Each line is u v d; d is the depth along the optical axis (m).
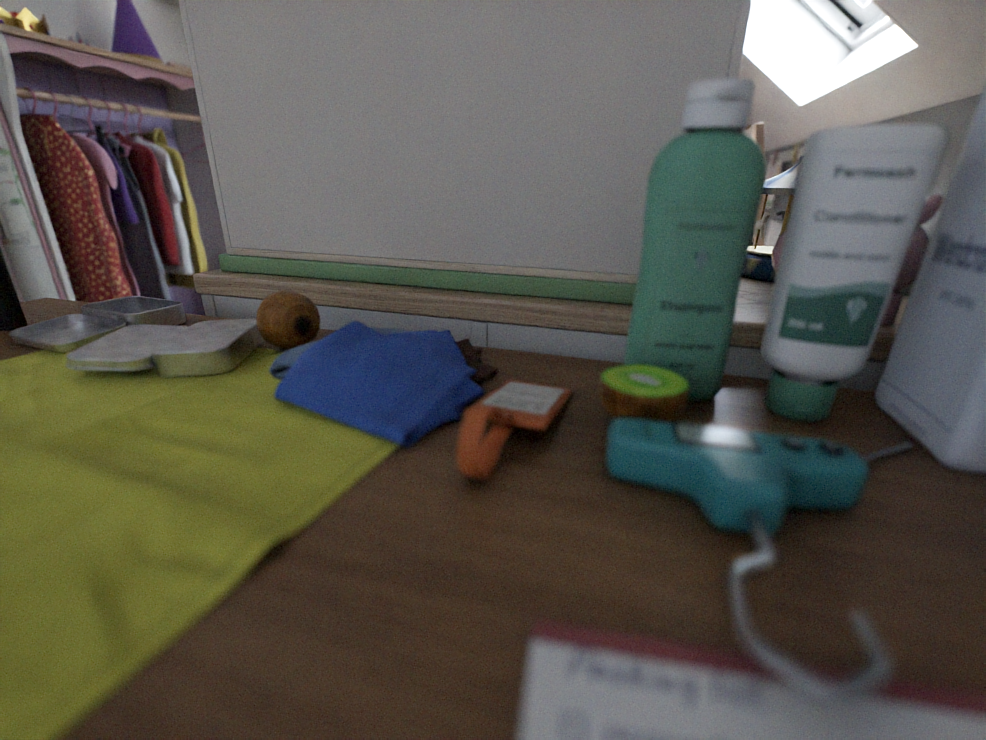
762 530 0.201
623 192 0.441
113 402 0.337
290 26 0.471
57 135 1.376
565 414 0.336
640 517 0.233
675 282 0.323
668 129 0.414
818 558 0.210
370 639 0.169
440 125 0.465
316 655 0.163
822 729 0.140
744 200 0.302
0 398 0.340
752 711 0.144
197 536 0.210
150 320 0.485
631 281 0.468
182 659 0.160
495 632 0.172
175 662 0.159
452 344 0.403
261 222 0.562
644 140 0.422
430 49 0.443
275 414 0.325
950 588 0.196
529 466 0.273
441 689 0.152
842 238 0.287
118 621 0.172
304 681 0.154
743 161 0.293
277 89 0.498
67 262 1.538
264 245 0.572
